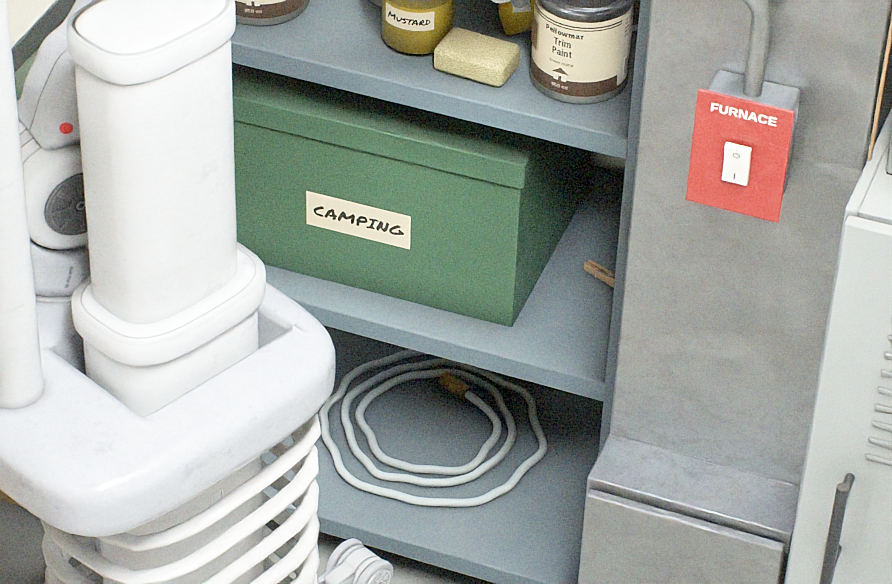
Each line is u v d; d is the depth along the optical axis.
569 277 3.181
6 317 2.291
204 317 2.369
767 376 2.633
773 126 2.383
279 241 3.150
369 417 3.502
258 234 3.154
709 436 2.712
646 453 2.742
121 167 2.241
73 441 2.332
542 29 2.814
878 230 2.347
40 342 2.433
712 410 2.688
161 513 2.352
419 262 3.092
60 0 2.841
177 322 2.360
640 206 2.559
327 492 3.389
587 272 3.190
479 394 3.545
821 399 2.492
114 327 2.353
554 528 3.351
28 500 2.337
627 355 2.684
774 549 2.656
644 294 2.626
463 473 3.419
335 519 3.352
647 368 2.685
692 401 2.691
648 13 2.693
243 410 2.382
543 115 2.831
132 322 2.355
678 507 2.691
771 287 2.561
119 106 2.198
